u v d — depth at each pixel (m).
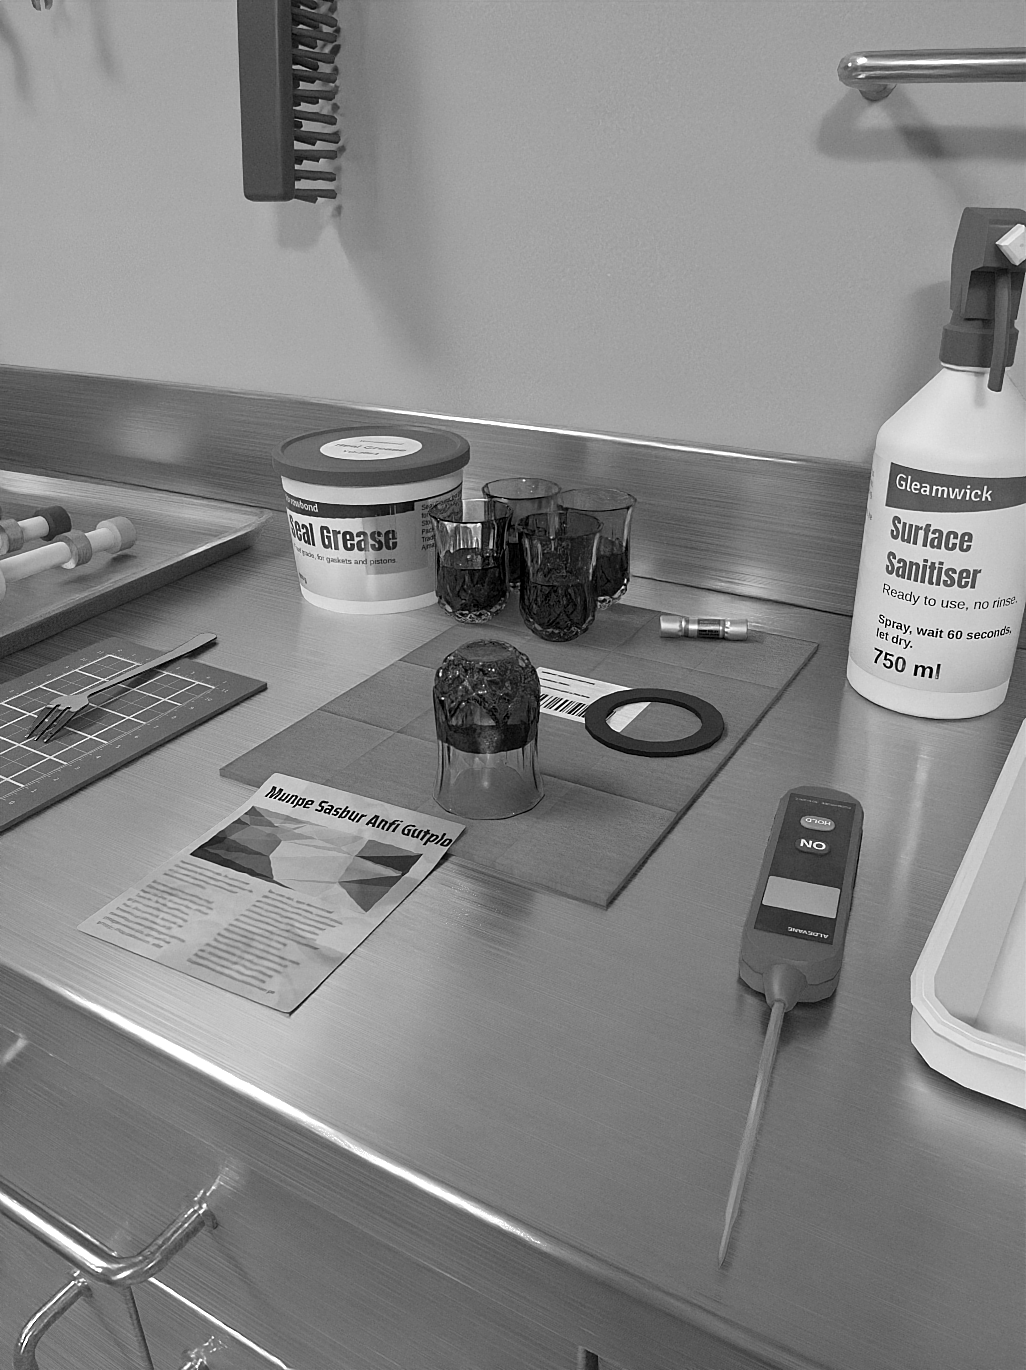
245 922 0.428
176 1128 0.427
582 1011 0.383
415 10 0.729
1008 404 0.528
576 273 0.743
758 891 0.414
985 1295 0.282
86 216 0.954
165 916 0.431
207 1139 0.373
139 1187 0.467
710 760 0.538
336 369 0.877
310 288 0.860
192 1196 0.442
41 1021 0.406
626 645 0.666
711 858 0.468
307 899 0.442
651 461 0.745
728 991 0.392
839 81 0.617
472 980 0.398
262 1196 0.413
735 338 0.705
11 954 0.411
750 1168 0.321
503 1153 0.327
